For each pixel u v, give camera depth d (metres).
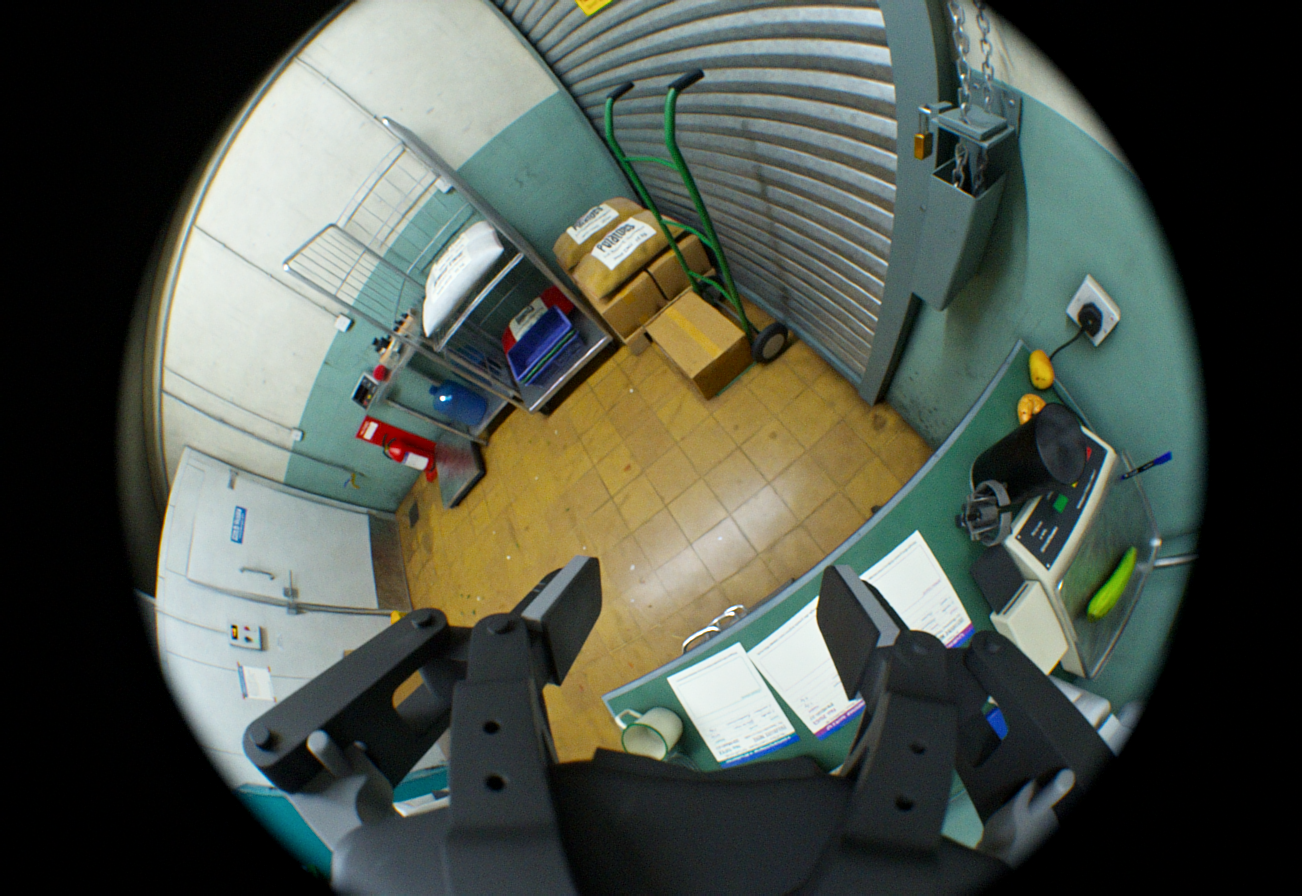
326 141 0.464
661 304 1.514
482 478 1.968
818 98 0.345
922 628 0.346
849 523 1.063
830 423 1.197
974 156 0.207
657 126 0.823
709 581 1.215
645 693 0.490
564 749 1.191
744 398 1.382
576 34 0.479
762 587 1.127
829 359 1.225
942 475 0.400
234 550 0.755
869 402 1.134
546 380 1.673
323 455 1.636
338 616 1.386
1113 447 0.198
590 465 1.616
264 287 0.698
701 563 1.251
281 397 1.148
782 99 0.411
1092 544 0.167
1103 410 0.210
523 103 0.957
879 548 0.418
